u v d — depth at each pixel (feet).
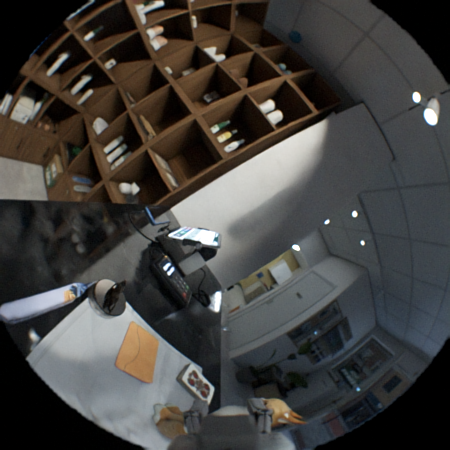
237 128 3.930
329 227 8.775
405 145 2.313
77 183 3.045
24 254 0.277
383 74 1.661
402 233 3.567
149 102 2.920
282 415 0.216
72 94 2.076
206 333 1.291
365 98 2.682
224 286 2.812
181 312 1.207
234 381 4.988
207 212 2.779
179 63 3.177
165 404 0.364
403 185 2.962
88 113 2.754
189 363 0.798
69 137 2.846
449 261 1.390
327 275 8.481
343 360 6.322
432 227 2.158
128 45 2.301
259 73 3.398
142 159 3.022
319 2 1.077
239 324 8.980
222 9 2.008
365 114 2.865
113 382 0.294
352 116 2.850
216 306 1.960
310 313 6.678
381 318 6.012
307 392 4.632
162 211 2.207
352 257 7.621
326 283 7.934
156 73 3.103
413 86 1.091
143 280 1.046
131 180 3.501
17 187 1.564
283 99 3.432
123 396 0.260
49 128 2.197
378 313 6.302
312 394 4.304
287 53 3.076
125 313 0.690
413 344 2.452
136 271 1.034
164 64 2.947
